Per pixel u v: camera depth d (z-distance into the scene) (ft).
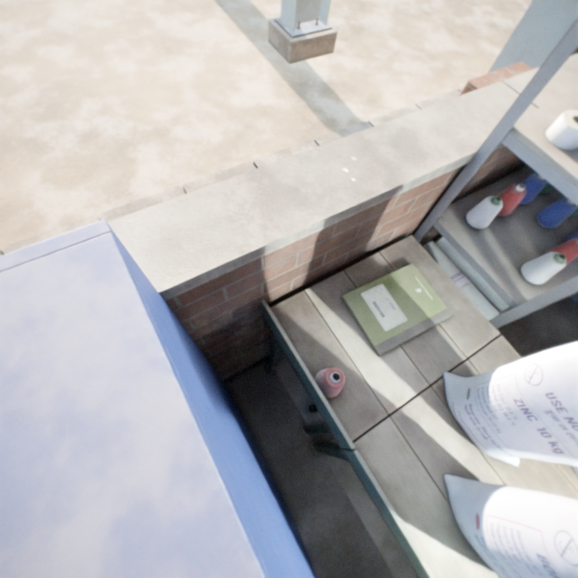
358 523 4.987
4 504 0.863
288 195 2.555
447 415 3.111
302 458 5.329
